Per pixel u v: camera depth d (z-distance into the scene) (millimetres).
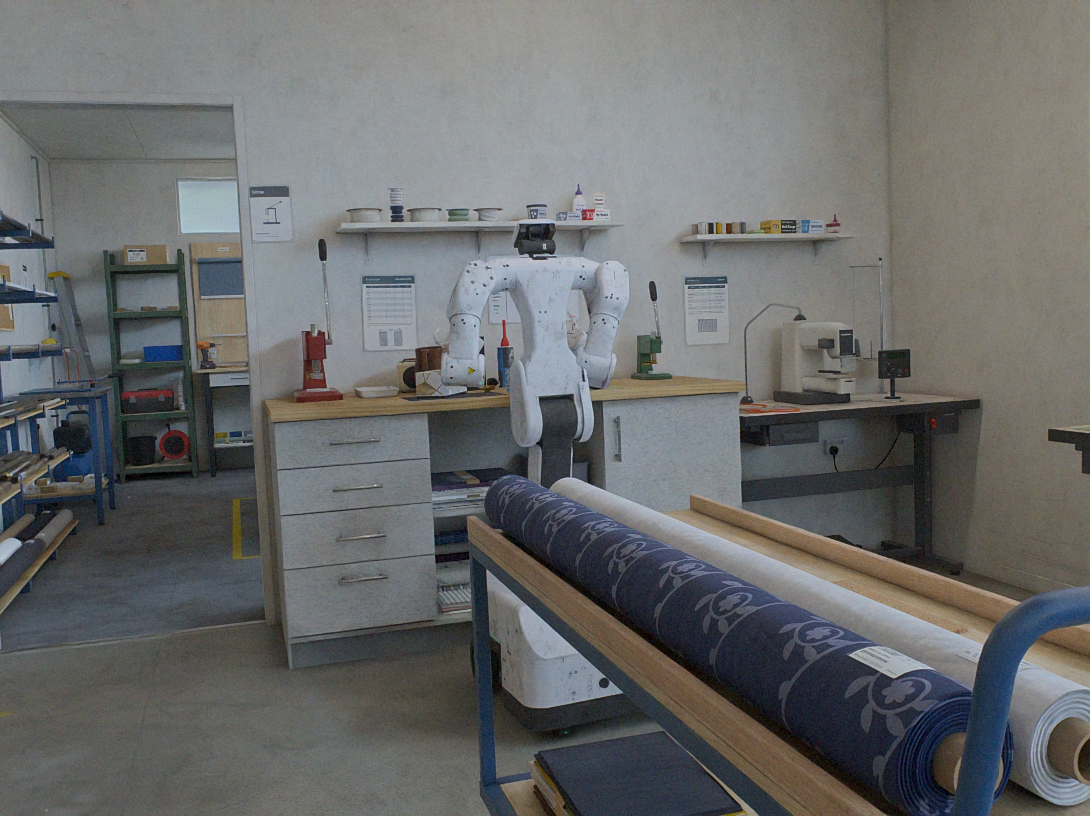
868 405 4150
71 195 8397
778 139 4555
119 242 8534
